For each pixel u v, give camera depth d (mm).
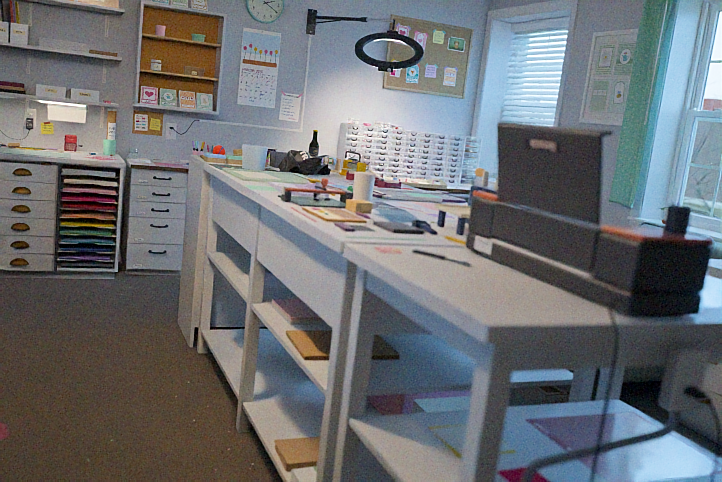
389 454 1535
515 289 1391
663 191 4248
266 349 3234
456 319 1201
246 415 2649
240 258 3286
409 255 1616
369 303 1660
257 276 2558
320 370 1985
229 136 5186
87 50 4713
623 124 4228
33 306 3840
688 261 1291
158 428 2612
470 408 1206
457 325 1197
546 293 1388
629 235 1266
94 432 2526
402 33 5532
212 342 3243
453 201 2831
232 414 2801
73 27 4654
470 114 5919
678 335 1279
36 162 4219
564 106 4891
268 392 2752
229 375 2877
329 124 5462
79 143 4806
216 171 3051
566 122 4866
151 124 4951
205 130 5111
